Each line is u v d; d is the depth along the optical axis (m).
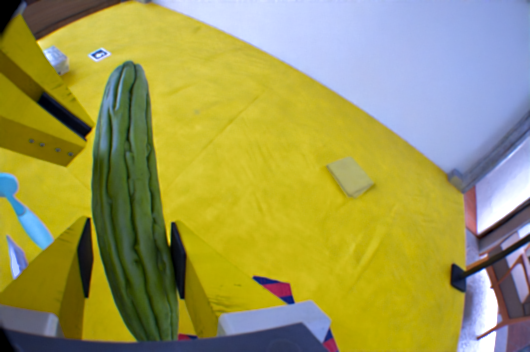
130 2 0.749
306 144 0.606
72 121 0.098
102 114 0.124
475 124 0.644
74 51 0.523
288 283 0.409
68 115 0.094
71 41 0.540
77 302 0.071
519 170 1.898
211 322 0.074
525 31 0.397
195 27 0.753
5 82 0.062
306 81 0.765
